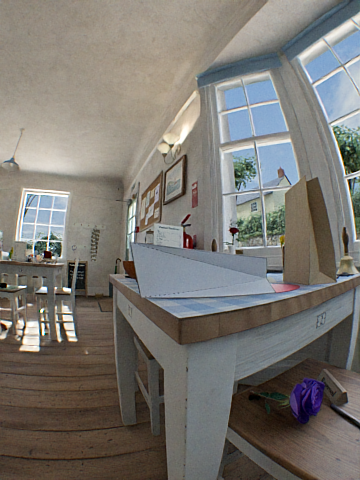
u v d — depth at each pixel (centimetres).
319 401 25.4
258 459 21.1
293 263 42.8
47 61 127.2
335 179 89.3
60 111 209.7
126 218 408.3
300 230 40.5
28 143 266.0
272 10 71.7
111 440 53.3
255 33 95.2
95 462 39.3
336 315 37.9
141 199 294.8
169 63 156.5
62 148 301.7
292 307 25.3
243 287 29.3
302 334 30.1
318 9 58.2
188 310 20.2
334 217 89.2
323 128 95.9
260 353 24.8
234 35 101.5
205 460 17.8
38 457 32.4
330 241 36.2
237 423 28.7
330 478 9.4
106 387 95.2
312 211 39.8
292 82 106.6
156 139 257.8
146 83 183.7
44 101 183.9
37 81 149.2
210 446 18.6
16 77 132.3
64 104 198.4
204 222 133.2
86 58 137.3
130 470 38.6
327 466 11.9
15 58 107.9
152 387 63.3
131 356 70.8
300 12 66.3
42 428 48.7
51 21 84.3
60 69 142.8
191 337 17.8
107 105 214.5
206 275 28.9
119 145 313.5
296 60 103.8
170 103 212.4
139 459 44.9
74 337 167.9
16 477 18.9
